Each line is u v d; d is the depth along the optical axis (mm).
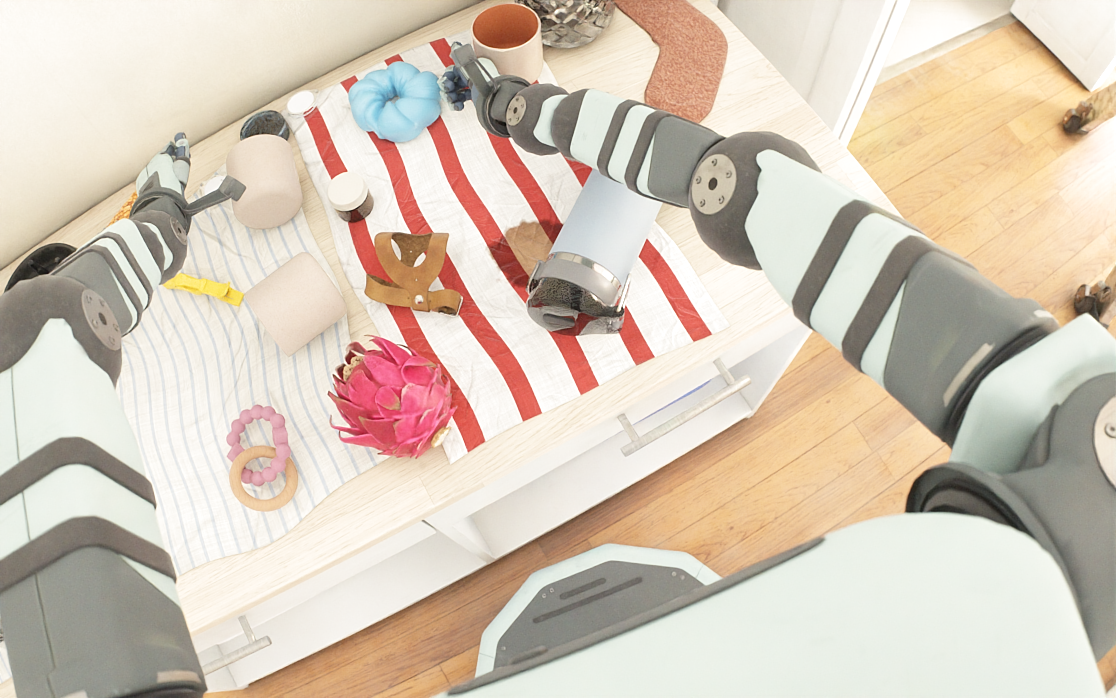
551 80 900
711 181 468
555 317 736
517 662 280
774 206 430
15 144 729
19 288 353
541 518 1495
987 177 1794
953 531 225
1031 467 270
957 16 2011
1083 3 1714
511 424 749
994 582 205
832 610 215
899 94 1900
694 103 873
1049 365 283
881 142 1843
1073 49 1859
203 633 783
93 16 664
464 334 787
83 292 372
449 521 886
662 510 1546
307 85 925
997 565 209
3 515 287
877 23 912
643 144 546
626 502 1556
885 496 1522
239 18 785
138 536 313
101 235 488
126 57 735
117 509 310
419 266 783
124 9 682
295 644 1420
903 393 346
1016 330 299
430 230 833
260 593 700
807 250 406
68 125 760
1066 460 249
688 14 928
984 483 255
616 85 894
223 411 770
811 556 246
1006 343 303
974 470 255
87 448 308
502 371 770
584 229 734
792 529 1513
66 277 377
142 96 795
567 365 768
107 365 375
